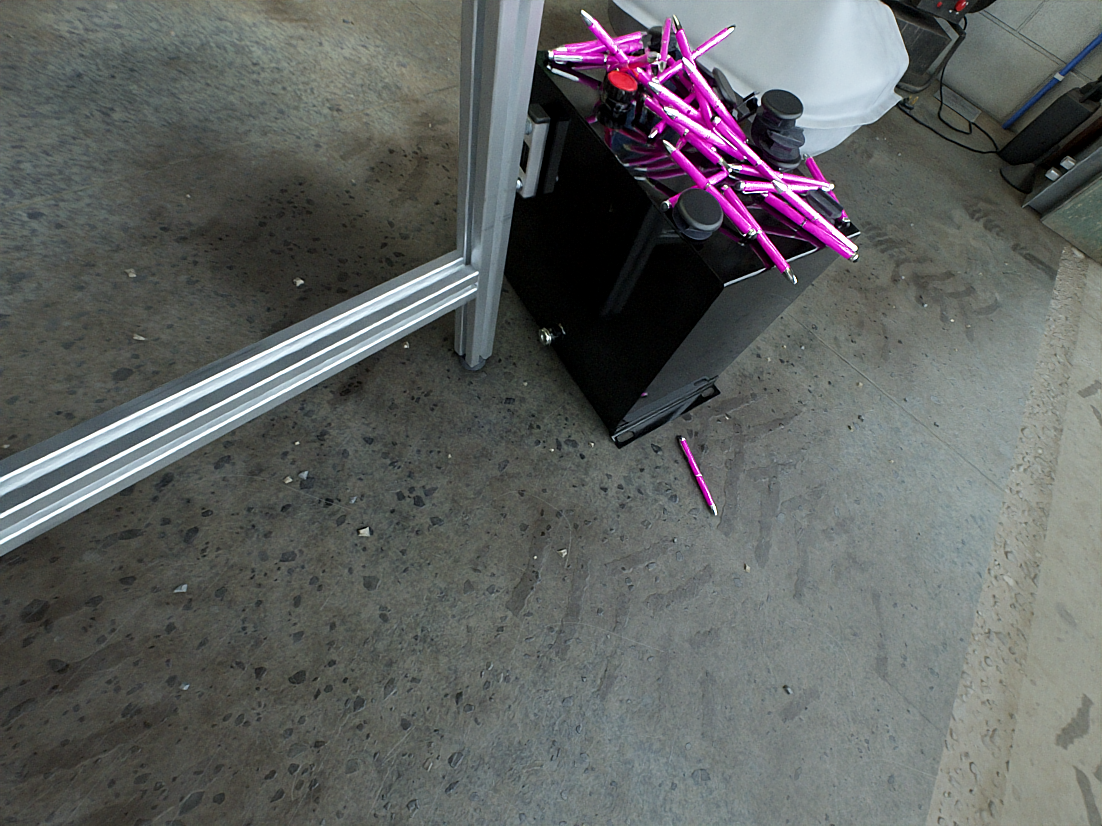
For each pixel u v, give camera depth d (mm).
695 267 431
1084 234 1496
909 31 1640
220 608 481
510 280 782
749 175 506
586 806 486
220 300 640
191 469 534
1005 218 1482
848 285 1067
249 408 395
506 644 536
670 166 476
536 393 706
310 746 450
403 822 442
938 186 1459
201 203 705
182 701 441
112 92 760
